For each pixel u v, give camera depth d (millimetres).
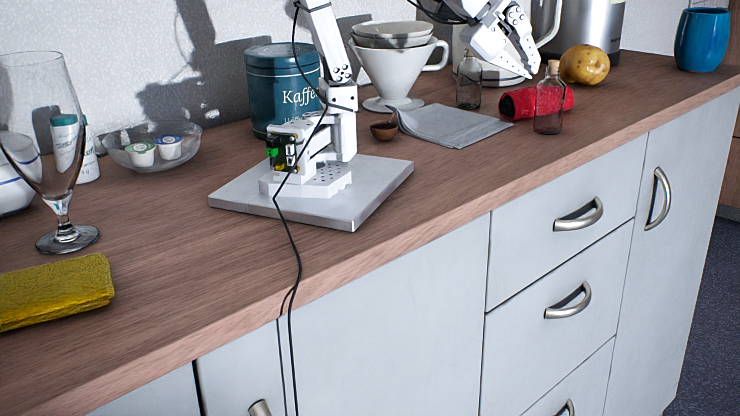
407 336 737
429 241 714
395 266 684
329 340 647
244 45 1017
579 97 1097
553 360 1030
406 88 1045
